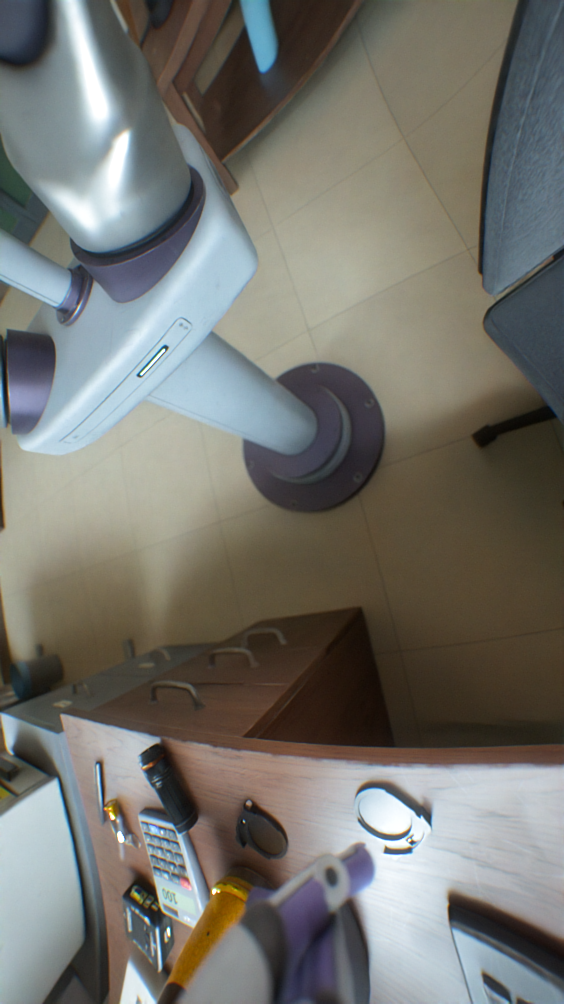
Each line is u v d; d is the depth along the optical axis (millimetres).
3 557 2530
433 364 886
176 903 336
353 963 219
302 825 270
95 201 204
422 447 905
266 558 1164
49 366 377
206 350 475
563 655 715
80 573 1816
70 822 616
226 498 1258
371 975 233
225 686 555
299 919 101
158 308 286
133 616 1553
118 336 309
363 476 946
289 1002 84
